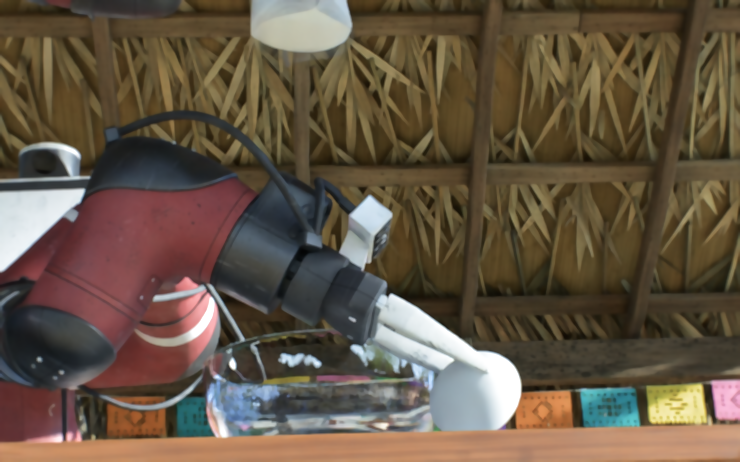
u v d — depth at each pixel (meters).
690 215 6.860
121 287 1.229
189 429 6.754
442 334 1.211
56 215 2.164
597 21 6.106
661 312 7.107
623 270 7.051
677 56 6.307
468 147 6.553
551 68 6.303
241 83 6.260
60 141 6.381
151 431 6.741
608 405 7.545
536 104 6.446
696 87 6.401
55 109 6.302
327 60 6.212
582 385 7.335
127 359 1.989
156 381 2.027
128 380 2.018
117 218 1.233
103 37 5.883
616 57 6.286
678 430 1.087
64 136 6.388
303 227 1.232
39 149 2.185
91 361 1.231
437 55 6.211
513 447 1.075
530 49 6.240
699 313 7.239
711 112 6.526
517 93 6.404
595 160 6.614
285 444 1.066
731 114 6.502
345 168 6.491
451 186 6.654
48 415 2.028
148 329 1.874
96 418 7.328
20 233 2.155
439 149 6.525
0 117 6.293
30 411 2.015
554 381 6.954
